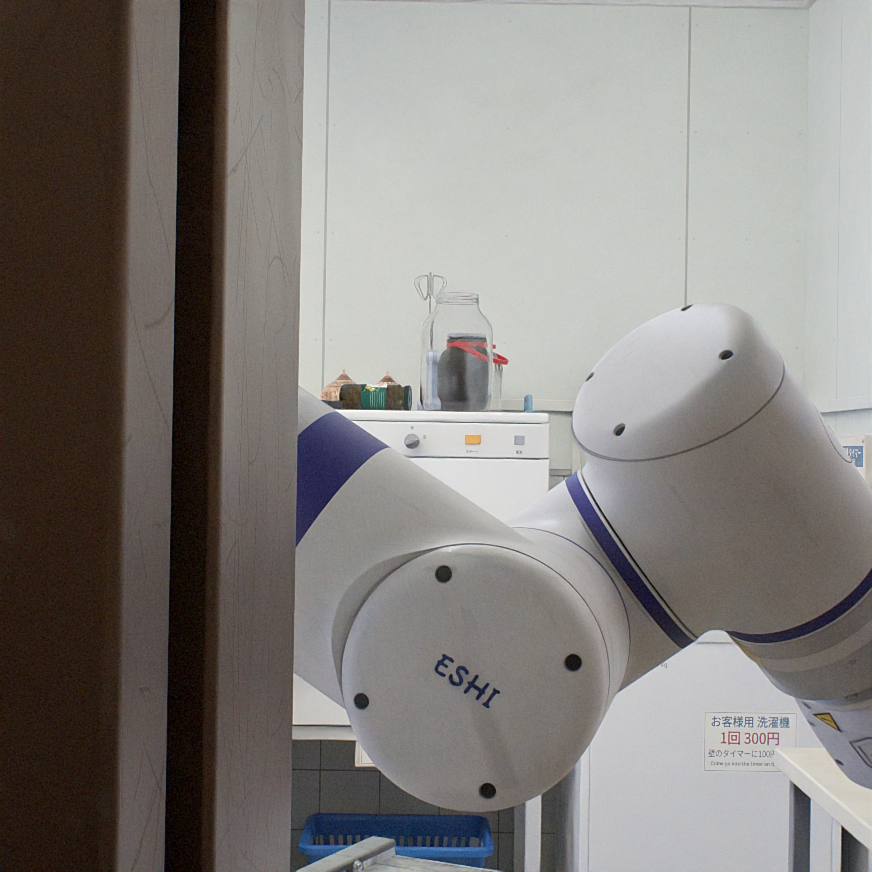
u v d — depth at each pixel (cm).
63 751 16.2
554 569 56.2
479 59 377.7
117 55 16.3
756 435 65.9
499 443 321.1
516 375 377.2
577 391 377.3
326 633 56.6
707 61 378.2
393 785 376.1
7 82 16.2
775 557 68.5
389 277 377.1
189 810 21.2
